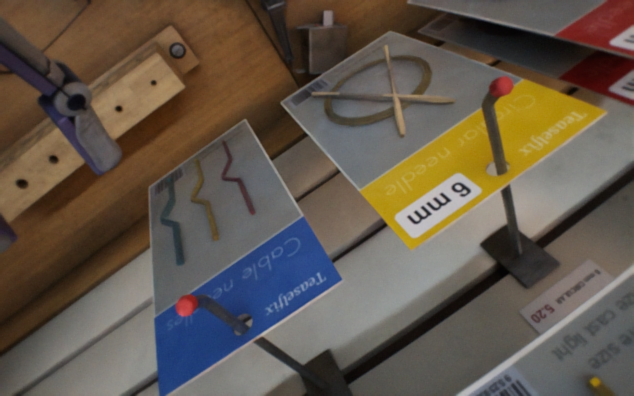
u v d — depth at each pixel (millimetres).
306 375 212
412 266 261
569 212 235
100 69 385
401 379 215
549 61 240
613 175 233
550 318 197
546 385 113
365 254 286
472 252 246
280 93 469
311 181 374
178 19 387
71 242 471
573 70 225
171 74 348
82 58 373
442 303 235
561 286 205
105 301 407
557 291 204
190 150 466
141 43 386
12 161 344
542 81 316
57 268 482
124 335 354
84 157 140
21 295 483
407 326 235
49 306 456
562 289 204
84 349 380
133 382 308
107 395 312
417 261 261
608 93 201
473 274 236
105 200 460
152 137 441
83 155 139
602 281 196
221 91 442
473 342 209
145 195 475
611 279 194
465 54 395
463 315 222
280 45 438
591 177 239
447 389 200
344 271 285
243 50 427
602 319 117
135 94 346
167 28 377
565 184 245
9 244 135
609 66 213
